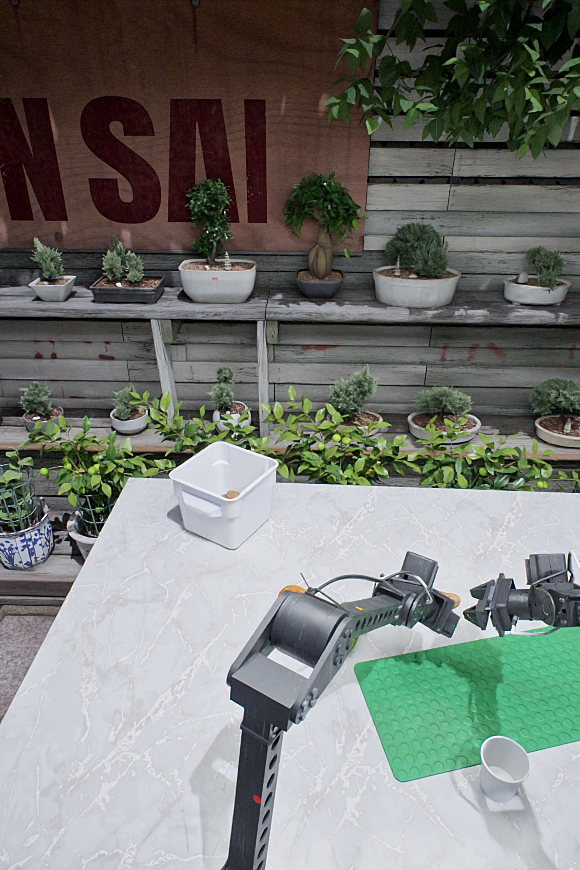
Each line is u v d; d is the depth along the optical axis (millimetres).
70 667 1238
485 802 1004
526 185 2115
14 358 2517
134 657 1261
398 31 1700
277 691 568
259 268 2290
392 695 1179
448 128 1703
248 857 639
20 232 2224
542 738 1102
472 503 1749
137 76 1960
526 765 990
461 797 1011
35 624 2270
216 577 1473
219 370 2296
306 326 2400
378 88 1682
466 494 1789
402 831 964
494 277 2284
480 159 2076
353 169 2085
